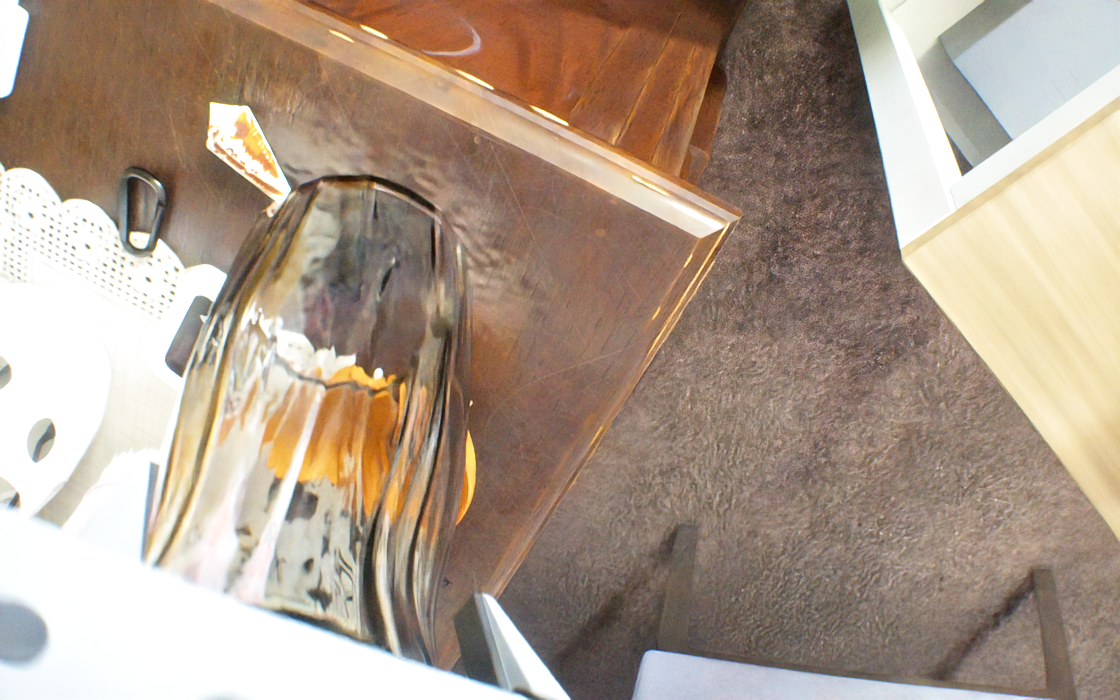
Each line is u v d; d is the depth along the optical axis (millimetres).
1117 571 1458
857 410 1394
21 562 71
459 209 448
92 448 619
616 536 1651
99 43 438
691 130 565
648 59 626
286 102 436
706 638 1758
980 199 467
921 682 1299
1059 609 1406
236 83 435
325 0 503
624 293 454
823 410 1408
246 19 415
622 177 428
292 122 441
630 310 459
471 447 474
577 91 544
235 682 77
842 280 1282
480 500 555
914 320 1290
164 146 465
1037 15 803
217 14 416
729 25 1009
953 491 1439
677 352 1408
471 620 160
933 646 1647
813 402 1404
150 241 493
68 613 70
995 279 481
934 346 1305
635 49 631
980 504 1441
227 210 479
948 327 1283
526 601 1808
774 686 1285
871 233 1233
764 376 1398
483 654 152
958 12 912
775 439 1458
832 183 1208
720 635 1744
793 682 1291
